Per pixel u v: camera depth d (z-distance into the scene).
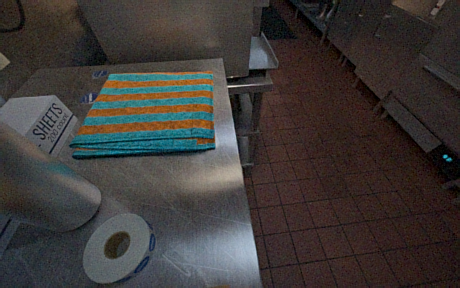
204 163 0.303
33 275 0.210
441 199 1.183
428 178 1.275
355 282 0.919
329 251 1.001
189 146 0.309
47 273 0.211
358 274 0.939
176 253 0.224
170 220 0.247
